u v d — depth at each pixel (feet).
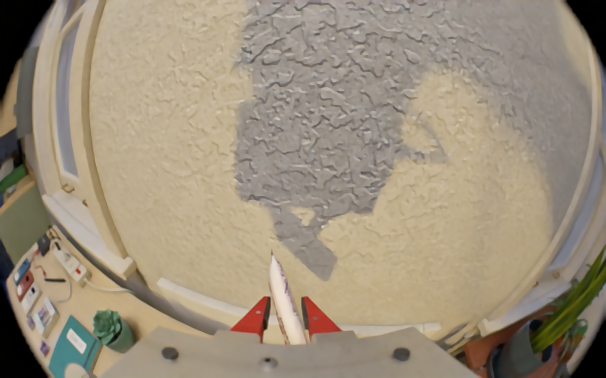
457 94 0.362
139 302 0.933
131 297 0.932
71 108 0.370
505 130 0.371
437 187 0.483
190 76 0.399
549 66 0.196
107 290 0.841
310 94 0.412
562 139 0.301
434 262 0.615
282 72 0.392
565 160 0.330
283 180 0.517
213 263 0.715
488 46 0.271
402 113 0.409
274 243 0.623
